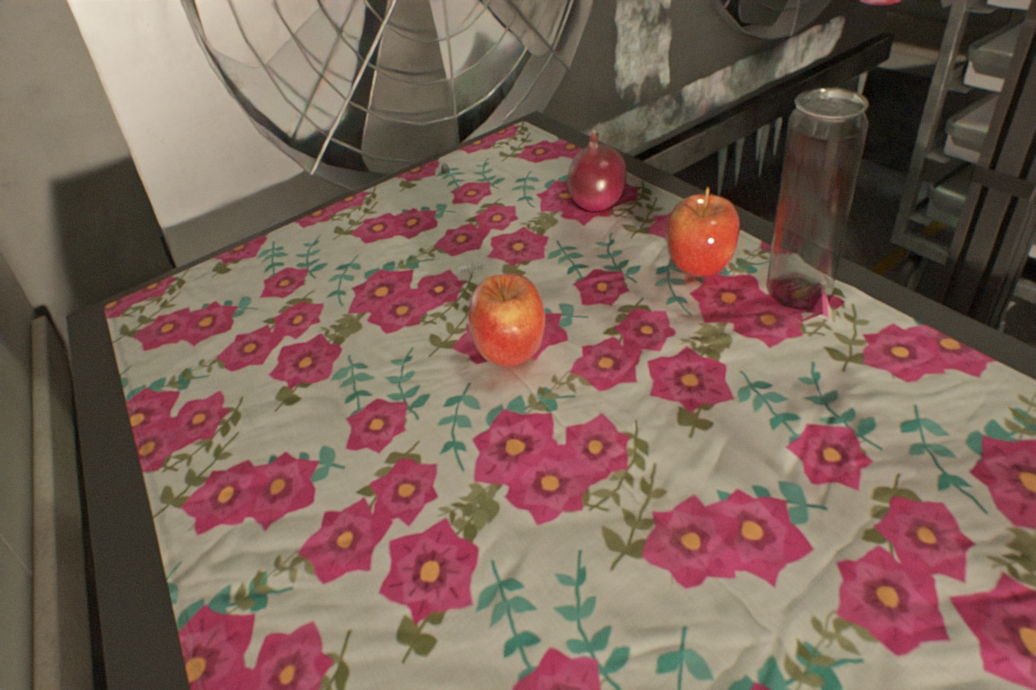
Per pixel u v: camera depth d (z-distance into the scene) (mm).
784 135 2695
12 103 1313
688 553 458
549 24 1275
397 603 457
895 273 1934
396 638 438
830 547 448
